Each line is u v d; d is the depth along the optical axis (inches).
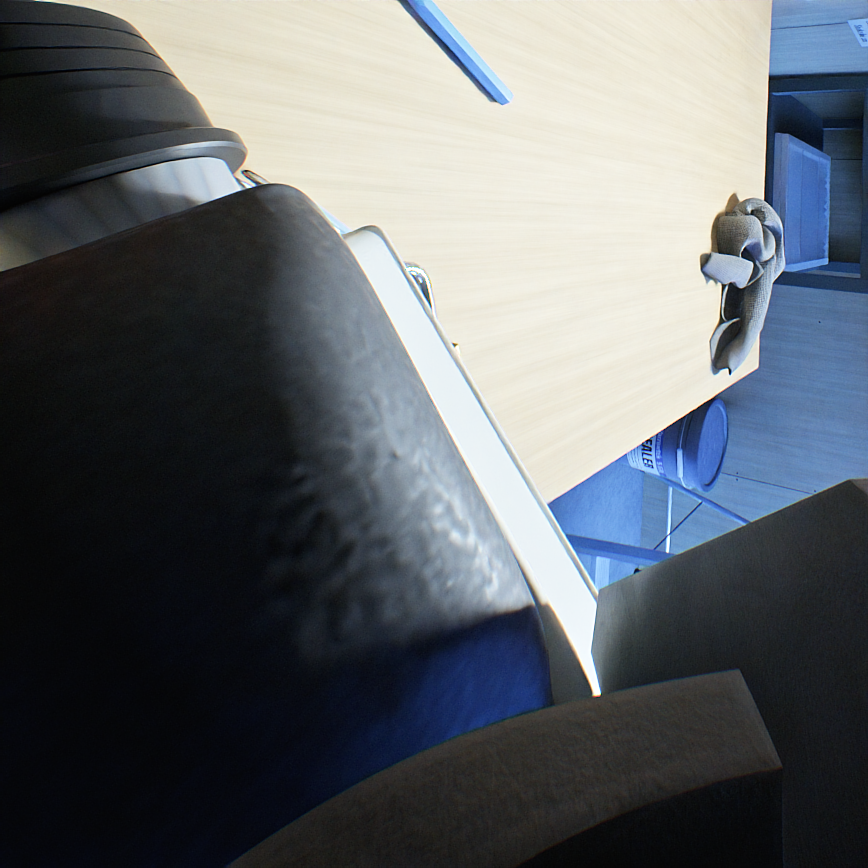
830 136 95.98
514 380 18.37
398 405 3.72
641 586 4.05
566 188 20.61
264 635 3.14
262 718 3.15
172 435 3.10
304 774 3.25
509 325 18.14
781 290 96.64
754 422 96.28
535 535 5.17
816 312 94.10
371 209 13.93
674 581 3.60
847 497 2.32
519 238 18.49
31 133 4.05
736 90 35.82
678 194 28.66
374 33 13.97
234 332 3.32
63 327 3.23
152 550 3.02
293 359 3.40
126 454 3.06
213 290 3.40
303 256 3.77
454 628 3.61
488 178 17.27
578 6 21.19
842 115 93.90
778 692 2.58
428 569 3.54
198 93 10.81
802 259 79.50
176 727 3.05
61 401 3.08
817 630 2.39
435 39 15.55
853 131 94.62
